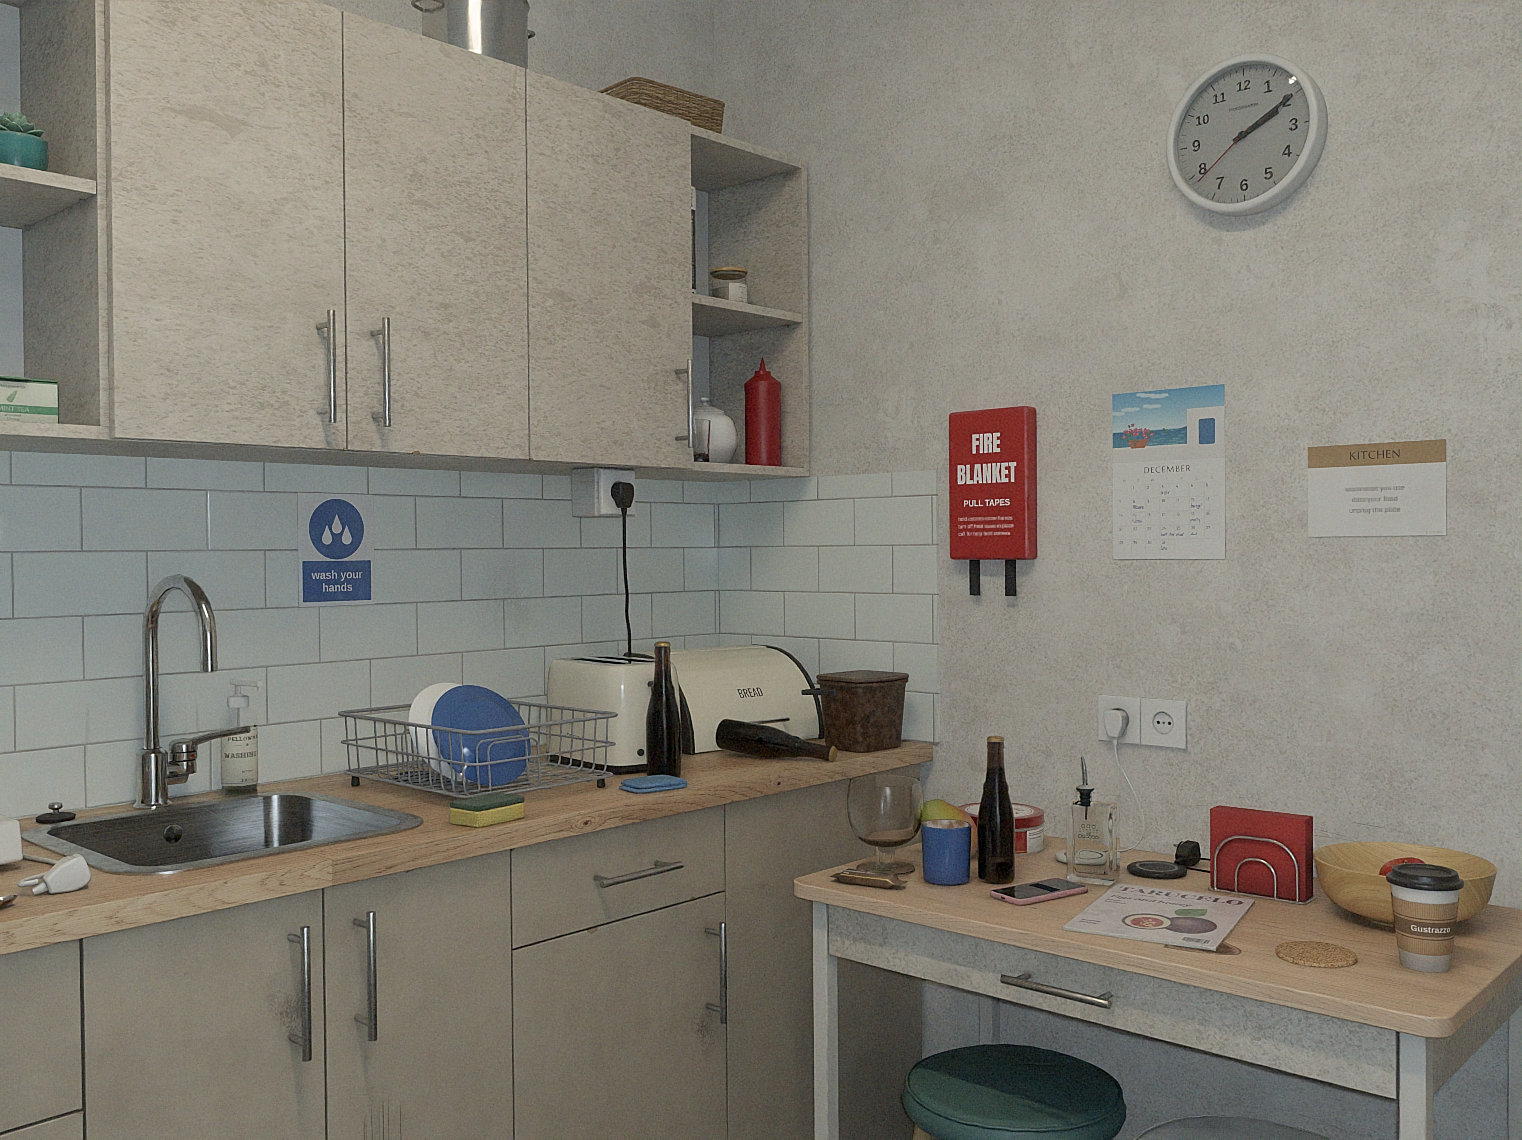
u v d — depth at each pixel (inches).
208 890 62.87
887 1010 103.15
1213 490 90.59
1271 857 80.65
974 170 103.29
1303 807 86.88
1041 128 99.26
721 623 122.04
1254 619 88.90
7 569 78.27
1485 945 70.86
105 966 60.25
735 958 90.62
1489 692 79.33
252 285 76.40
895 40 108.21
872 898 81.72
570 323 93.56
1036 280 99.73
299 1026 67.20
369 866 69.14
